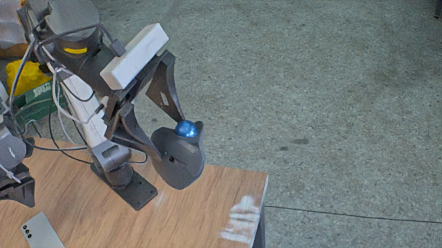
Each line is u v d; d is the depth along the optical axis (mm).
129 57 411
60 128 2289
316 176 1804
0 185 658
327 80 2282
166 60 482
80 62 469
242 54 2574
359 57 2408
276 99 2218
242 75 2413
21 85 2538
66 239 798
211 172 884
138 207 827
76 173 932
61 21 402
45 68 2744
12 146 603
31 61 2809
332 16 2804
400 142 1872
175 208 826
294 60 2460
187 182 515
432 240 1468
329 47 2521
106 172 791
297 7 2953
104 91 480
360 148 1884
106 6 3431
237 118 2148
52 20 399
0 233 824
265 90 2285
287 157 1909
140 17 3158
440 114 1966
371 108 2070
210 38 2767
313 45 2556
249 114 2159
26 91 2346
